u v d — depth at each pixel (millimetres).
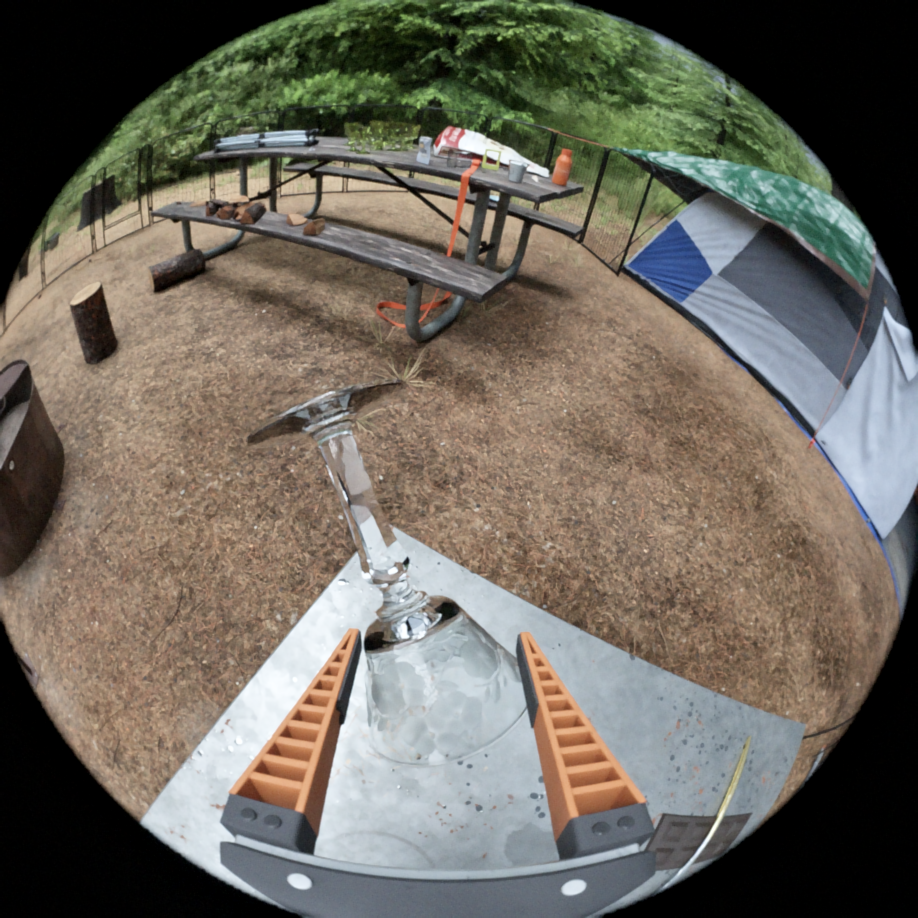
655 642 1086
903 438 1310
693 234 2484
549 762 102
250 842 61
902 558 1458
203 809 170
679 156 2192
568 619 1113
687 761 238
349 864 62
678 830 187
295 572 1087
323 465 1345
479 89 5103
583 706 271
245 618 972
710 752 242
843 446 1805
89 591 882
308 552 1134
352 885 51
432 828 201
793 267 1910
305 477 1302
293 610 1015
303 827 71
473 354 1887
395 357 1787
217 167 4648
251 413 1450
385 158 1563
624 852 62
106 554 976
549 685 131
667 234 2669
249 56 3777
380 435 1470
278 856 56
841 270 1385
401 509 1281
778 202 1649
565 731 108
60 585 850
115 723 659
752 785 209
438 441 1491
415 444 1466
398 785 220
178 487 1189
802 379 2042
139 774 583
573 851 66
